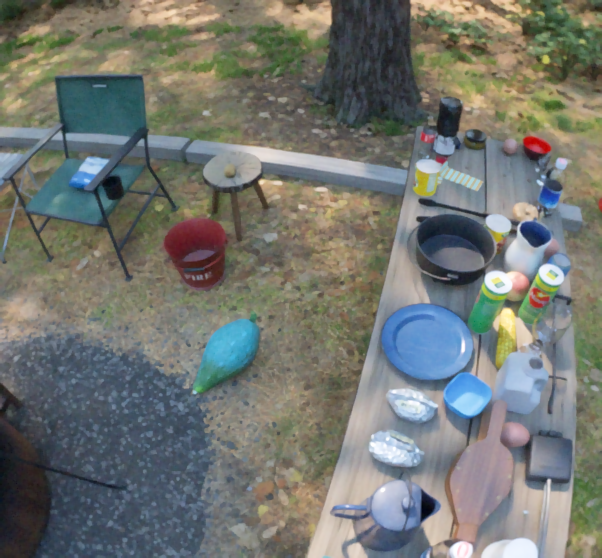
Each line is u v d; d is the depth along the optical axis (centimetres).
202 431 181.8
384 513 73.0
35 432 178.1
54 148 323.9
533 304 114.1
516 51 432.0
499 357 109.6
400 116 322.3
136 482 165.9
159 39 457.7
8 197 288.7
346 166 279.2
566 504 85.7
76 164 237.8
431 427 102.2
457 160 168.9
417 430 101.9
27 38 527.2
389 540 75.9
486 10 529.3
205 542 150.2
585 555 134.4
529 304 115.4
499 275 109.0
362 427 103.2
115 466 170.1
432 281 130.9
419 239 131.7
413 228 145.1
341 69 309.5
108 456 172.7
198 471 170.1
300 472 169.5
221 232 226.0
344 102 317.7
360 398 108.2
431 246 134.6
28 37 537.1
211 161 241.3
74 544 145.9
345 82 312.4
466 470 88.9
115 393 192.5
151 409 187.7
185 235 231.6
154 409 188.1
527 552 70.0
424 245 134.9
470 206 151.7
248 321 196.7
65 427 180.8
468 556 63.4
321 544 85.1
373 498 75.4
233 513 158.4
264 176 288.5
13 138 326.8
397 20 274.4
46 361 203.0
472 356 114.3
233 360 187.5
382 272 235.1
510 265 127.9
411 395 102.6
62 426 181.0
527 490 89.5
